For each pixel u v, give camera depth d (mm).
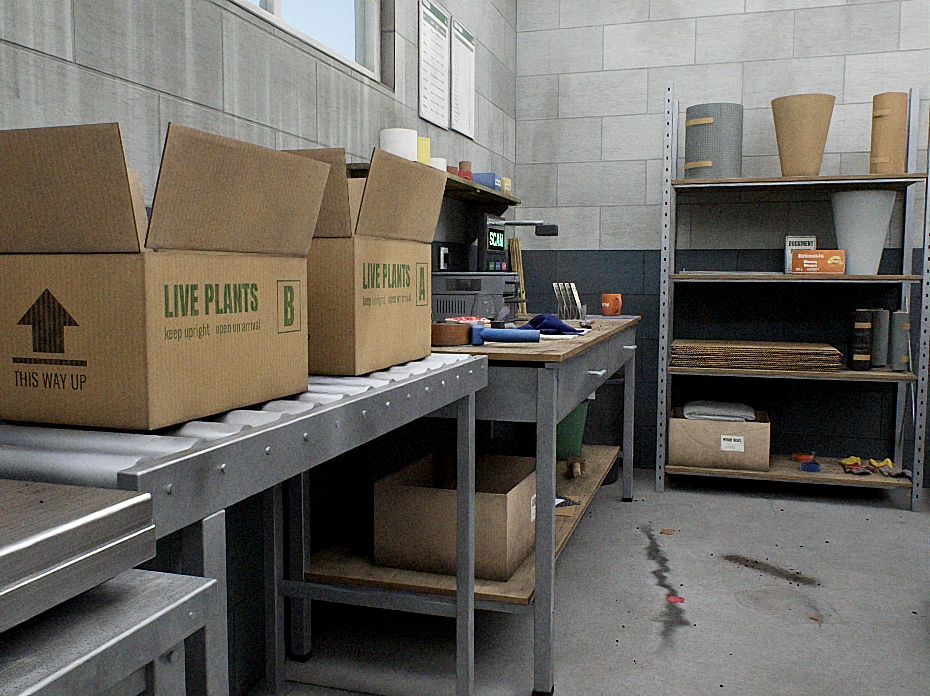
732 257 4166
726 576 2814
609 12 4245
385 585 2096
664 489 3953
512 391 1968
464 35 3506
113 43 1531
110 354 961
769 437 3780
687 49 4150
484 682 2078
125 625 624
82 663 569
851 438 4072
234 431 988
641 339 4327
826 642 2311
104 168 919
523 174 4438
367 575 2136
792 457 4031
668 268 3811
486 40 3861
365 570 2172
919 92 3836
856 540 3201
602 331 2664
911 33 3861
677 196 4219
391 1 2803
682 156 4197
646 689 2045
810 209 4045
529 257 4464
